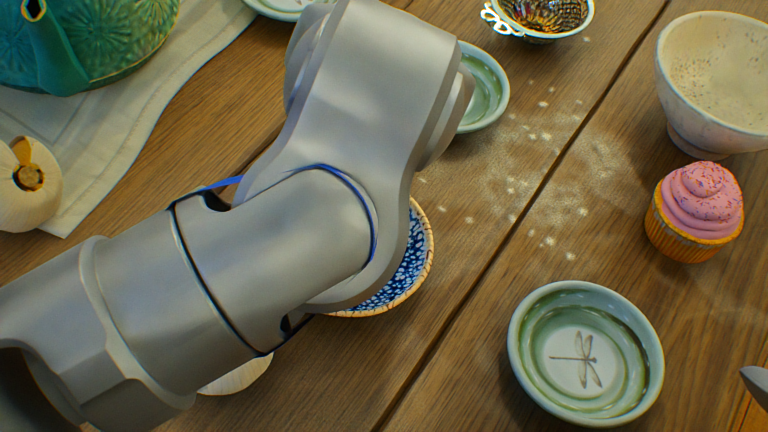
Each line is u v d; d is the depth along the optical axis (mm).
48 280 244
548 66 651
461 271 529
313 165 247
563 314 507
